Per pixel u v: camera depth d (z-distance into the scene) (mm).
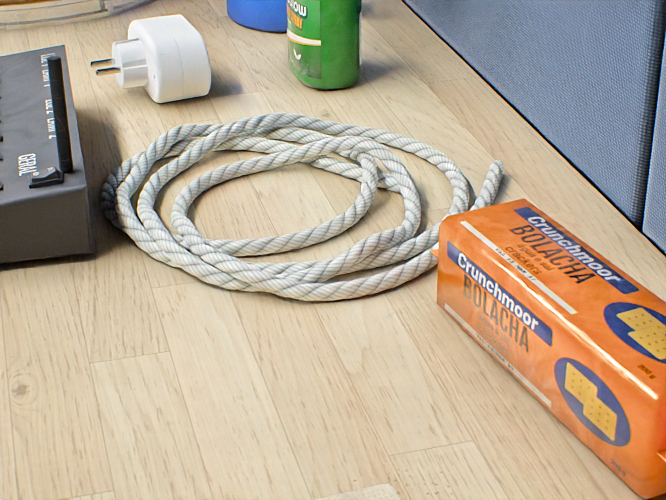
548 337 608
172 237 752
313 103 978
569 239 662
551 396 617
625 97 795
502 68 985
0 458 601
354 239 787
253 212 820
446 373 659
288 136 911
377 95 991
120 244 784
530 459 597
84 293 733
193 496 576
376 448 605
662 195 765
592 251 651
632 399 554
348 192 844
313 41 979
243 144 897
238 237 791
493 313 653
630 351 570
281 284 716
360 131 911
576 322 592
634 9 768
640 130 783
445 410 631
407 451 603
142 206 797
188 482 585
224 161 888
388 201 832
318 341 687
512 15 952
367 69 1040
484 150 900
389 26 1132
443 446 606
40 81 893
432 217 812
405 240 770
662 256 765
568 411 606
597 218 808
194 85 966
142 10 1179
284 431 618
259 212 820
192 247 747
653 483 561
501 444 607
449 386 649
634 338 580
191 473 590
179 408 635
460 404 636
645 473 560
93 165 885
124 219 777
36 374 662
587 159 860
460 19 1060
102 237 793
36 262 766
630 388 554
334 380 655
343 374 660
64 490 580
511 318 637
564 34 868
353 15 975
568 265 639
